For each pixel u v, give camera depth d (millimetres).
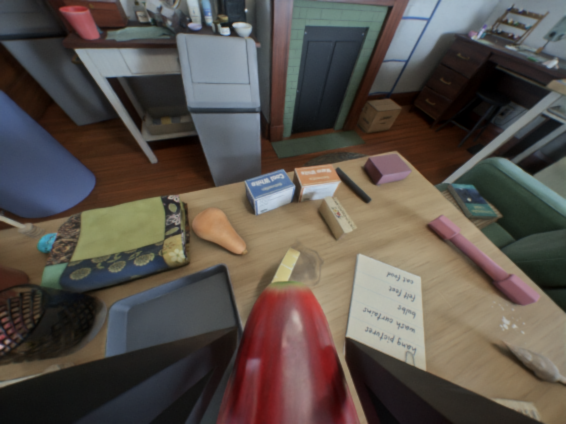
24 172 954
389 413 55
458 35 1743
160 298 313
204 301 317
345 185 510
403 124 2193
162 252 315
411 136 2057
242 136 1041
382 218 457
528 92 1750
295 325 68
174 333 288
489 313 351
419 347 305
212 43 806
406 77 2150
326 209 418
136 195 1295
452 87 1882
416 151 1901
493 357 311
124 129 1685
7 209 1051
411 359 294
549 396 289
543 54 1590
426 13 1667
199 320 301
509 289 358
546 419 273
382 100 1940
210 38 801
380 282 360
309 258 381
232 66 842
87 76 1465
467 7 1750
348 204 473
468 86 1817
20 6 1149
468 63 1728
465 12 1782
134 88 1381
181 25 978
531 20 1666
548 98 891
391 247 413
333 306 334
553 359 318
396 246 416
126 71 1001
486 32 1838
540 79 1396
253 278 349
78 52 887
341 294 347
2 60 1468
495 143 1097
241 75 858
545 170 950
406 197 505
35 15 1182
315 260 380
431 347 312
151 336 284
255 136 1055
